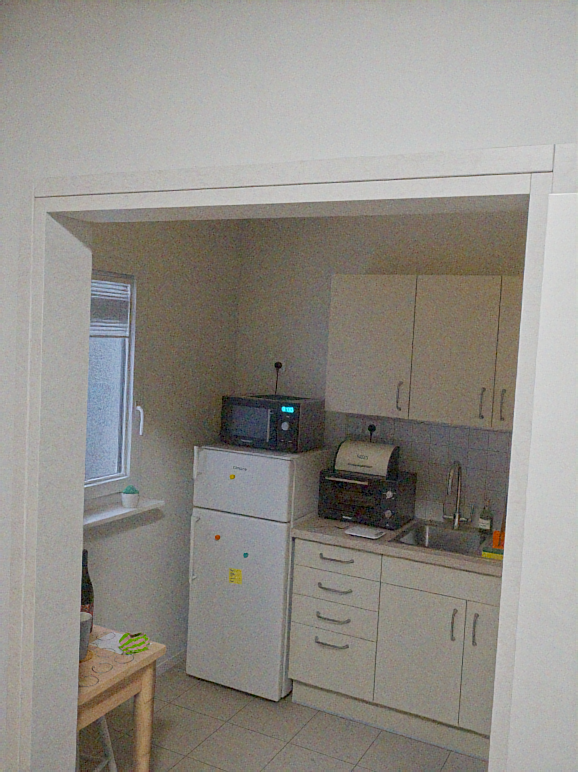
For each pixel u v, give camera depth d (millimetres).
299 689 3670
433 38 1301
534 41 1225
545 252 736
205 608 3765
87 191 1655
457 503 3678
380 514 3589
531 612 755
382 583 3380
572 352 728
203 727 3408
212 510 3739
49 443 1791
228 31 1489
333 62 1388
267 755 3210
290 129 1434
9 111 1771
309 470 3721
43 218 1727
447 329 3462
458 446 3775
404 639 3342
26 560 1794
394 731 3448
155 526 3783
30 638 1798
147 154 1591
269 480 3567
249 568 3637
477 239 3701
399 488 3563
